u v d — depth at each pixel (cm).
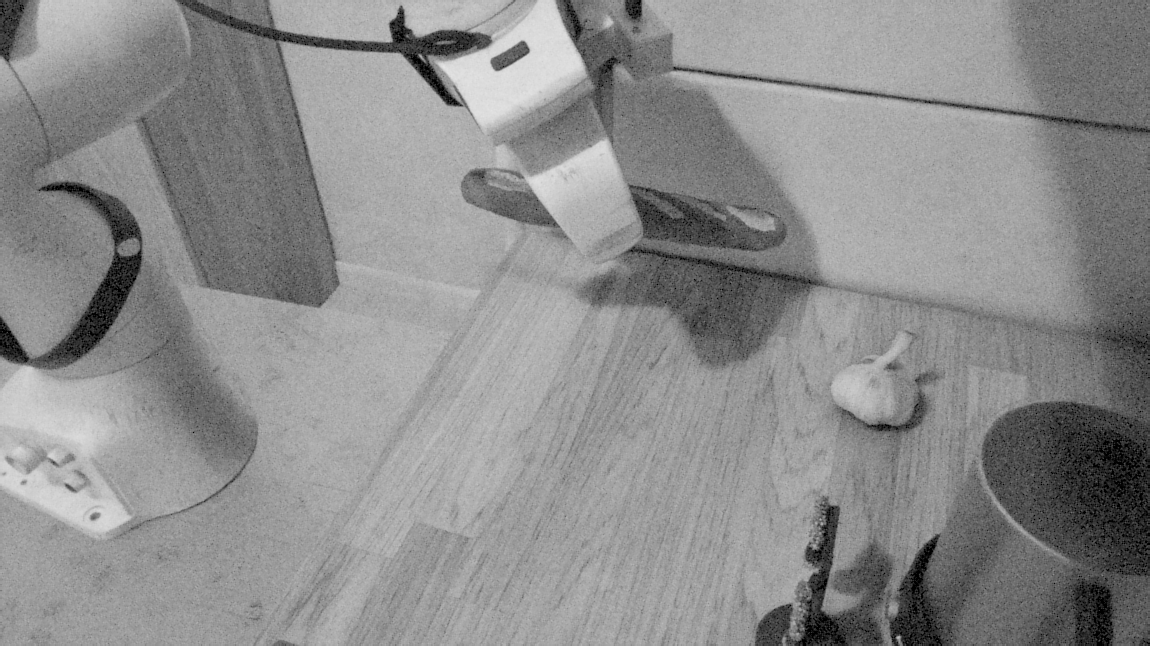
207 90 163.4
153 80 56.6
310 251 206.0
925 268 71.9
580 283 76.3
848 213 70.9
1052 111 60.7
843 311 72.8
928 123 64.1
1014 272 69.6
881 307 73.0
